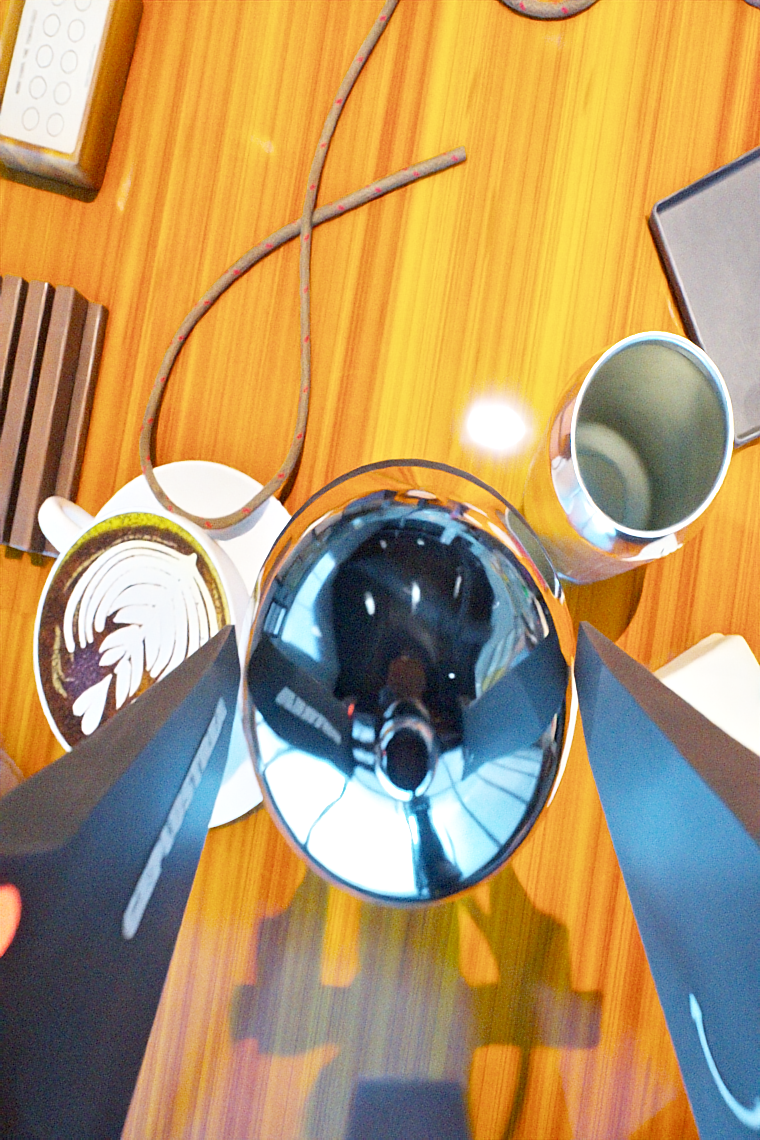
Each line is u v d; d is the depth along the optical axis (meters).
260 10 0.360
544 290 0.331
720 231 0.318
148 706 0.099
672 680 0.282
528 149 0.336
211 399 0.350
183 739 0.101
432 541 0.118
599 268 0.328
